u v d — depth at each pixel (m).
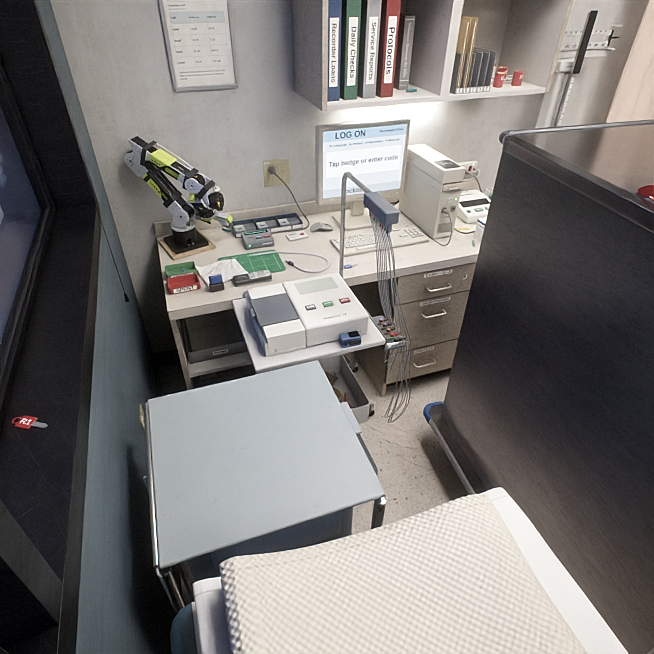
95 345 1.075
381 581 0.716
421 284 1.896
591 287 1.032
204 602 0.728
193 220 1.896
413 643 0.664
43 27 1.241
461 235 2.027
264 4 1.665
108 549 0.830
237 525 0.892
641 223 0.880
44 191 1.426
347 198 2.039
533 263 1.208
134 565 1.002
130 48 1.609
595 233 0.998
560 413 1.196
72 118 1.422
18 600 0.494
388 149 1.968
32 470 0.716
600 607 1.162
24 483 0.698
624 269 0.942
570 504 1.212
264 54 1.757
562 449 1.210
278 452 1.026
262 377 1.213
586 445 1.123
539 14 1.806
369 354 2.312
